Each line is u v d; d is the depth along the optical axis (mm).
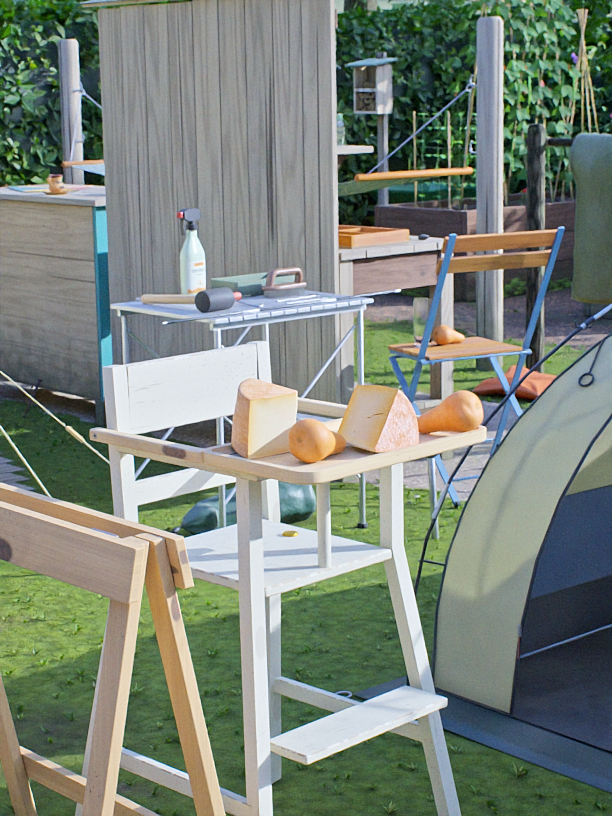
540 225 7506
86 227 6642
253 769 2647
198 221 6072
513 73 10573
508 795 3221
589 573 4064
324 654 4030
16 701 3760
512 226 10409
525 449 3643
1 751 2941
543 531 3557
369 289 5716
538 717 3588
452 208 10965
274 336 5839
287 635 4172
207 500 5065
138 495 2864
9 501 2643
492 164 7672
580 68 11160
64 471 5981
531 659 3945
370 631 4191
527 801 3193
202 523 4984
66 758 3437
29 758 2918
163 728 3587
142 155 6266
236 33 5765
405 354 5603
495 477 3669
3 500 2656
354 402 2679
